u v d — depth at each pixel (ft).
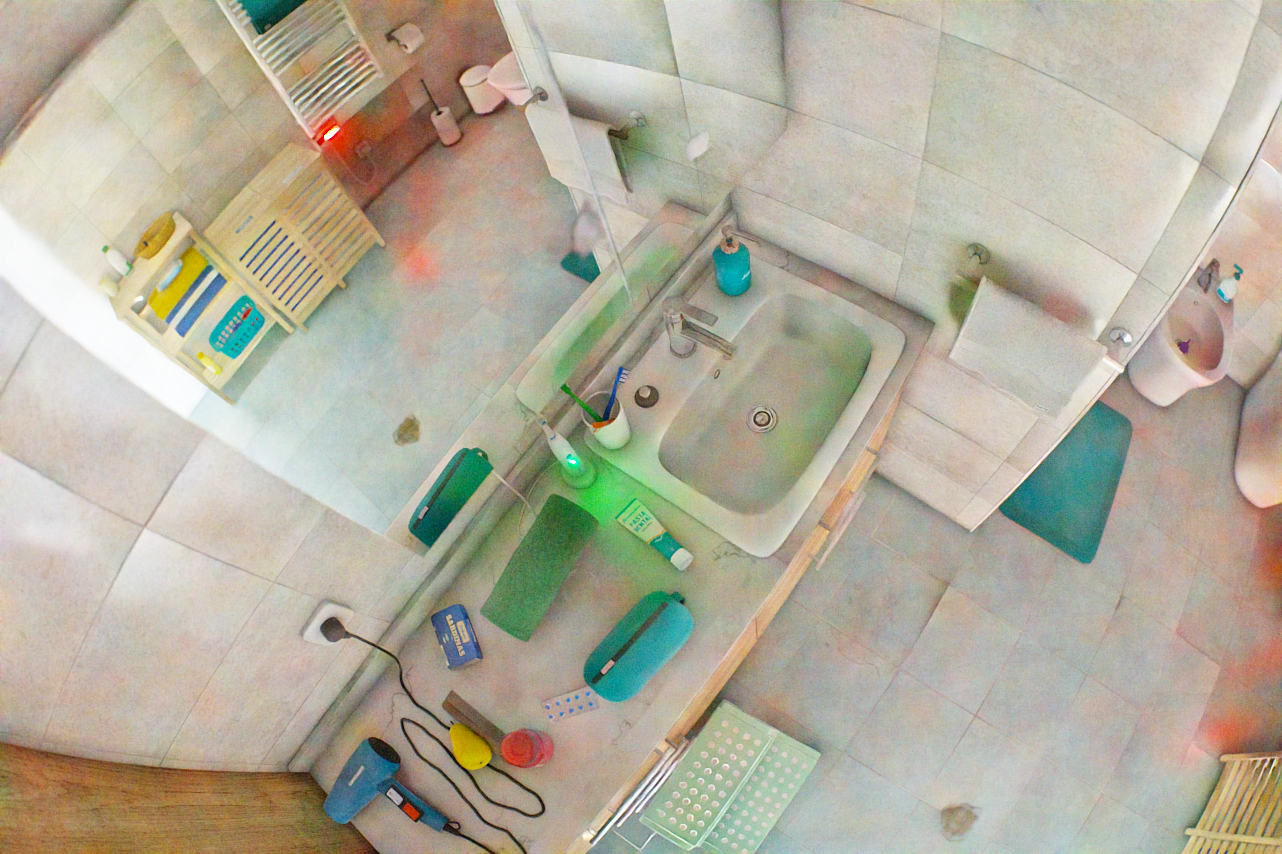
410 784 3.242
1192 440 5.498
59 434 1.364
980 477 4.932
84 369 1.374
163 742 2.220
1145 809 4.004
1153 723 4.406
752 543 3.464
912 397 4.740
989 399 4.035
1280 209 3.434
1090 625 5.096
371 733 3.420
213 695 2.446
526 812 3.072
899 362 3.758
